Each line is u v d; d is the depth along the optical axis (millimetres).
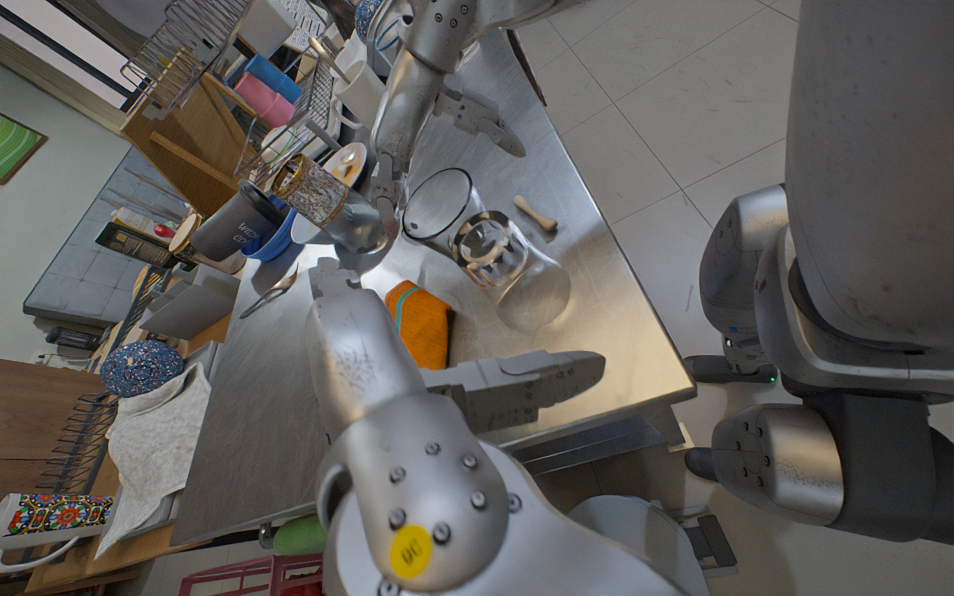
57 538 590
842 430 239
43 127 2654
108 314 2319
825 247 138
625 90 1457
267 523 461
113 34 3368
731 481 332
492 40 572
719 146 1133
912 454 221
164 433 597
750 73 1183
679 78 1334
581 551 72
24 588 1775
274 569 796
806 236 158
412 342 364
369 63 685
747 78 1181
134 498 600
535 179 383
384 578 72
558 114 1619
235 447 476
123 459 583
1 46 2541
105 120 2974
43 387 1749
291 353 500
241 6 657
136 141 703
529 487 91
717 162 1114
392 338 139
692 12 1440
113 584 1966
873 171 94
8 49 2584
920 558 614
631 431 791
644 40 1521
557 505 950
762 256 289
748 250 344
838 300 142
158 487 565
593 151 1411
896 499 222
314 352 135
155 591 1735
